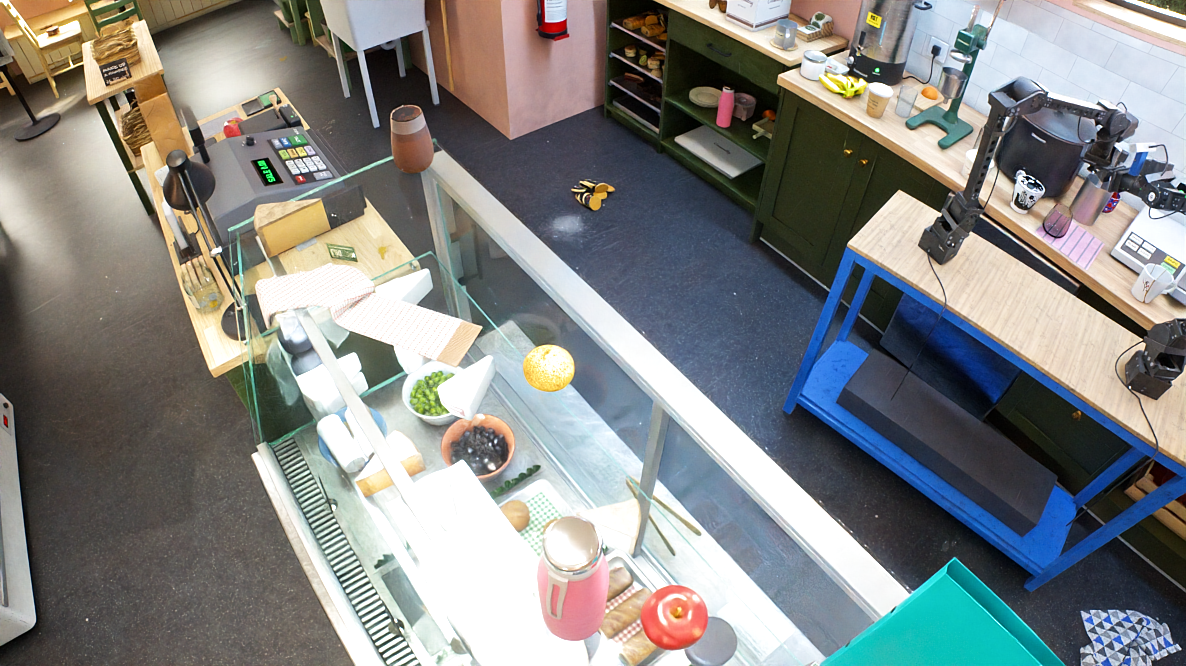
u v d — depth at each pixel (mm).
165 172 2037
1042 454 2181
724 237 3112
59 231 3274
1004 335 1563
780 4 2667
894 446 2157
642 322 2757
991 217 1927
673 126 3494
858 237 1818
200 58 4720
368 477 1083
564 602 587
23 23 4233
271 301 1043
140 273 3006
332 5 3361
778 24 2522
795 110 2473
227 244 1613
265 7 5385
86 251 3140
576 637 677
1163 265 1622
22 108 4431
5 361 2612
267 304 1042
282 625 1895
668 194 3333
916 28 2355
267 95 2335
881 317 2664
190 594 1941
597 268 2973
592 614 626
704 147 3418
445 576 1011
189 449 2330
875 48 2272
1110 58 1767
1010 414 2187
